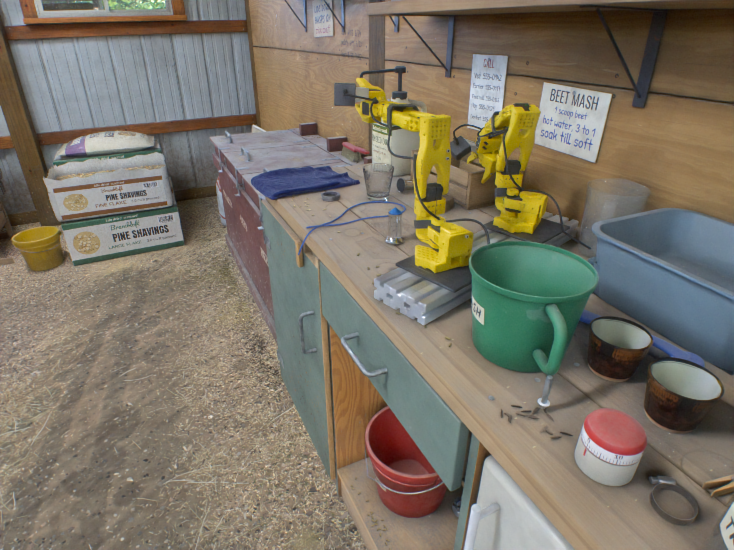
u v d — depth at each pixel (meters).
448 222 0.827
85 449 1.639
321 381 1.267
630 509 0.457
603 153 1.026
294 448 1.647
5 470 1.553
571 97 1.065
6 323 2.356
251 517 1.411
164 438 1.688
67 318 2.398
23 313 2.441
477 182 1.193
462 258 0.821
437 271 0.808
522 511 0.550
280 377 1.991
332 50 2.252
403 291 0.767
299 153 2.276
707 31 0.783
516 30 1.177
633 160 0.964
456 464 0.661
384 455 1.379
